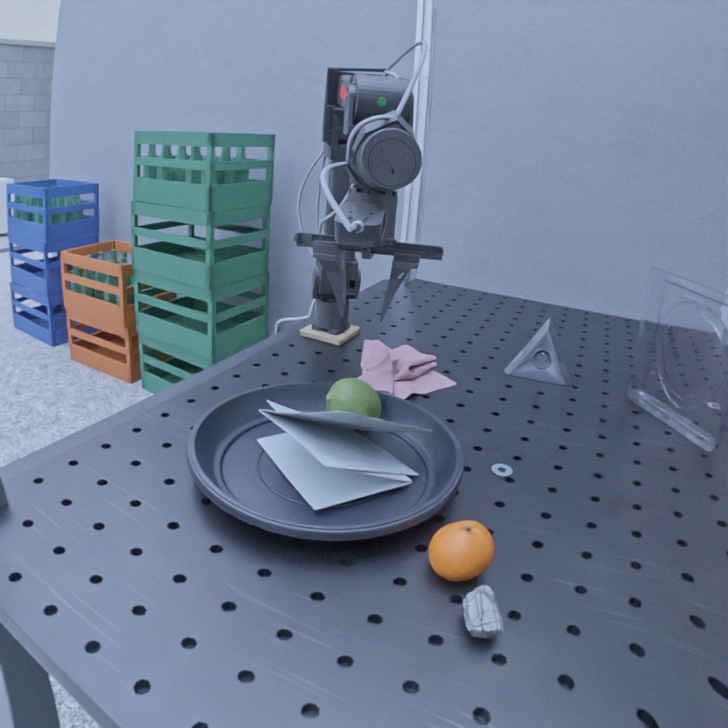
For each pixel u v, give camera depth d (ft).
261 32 6.969
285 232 7.348
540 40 5.296
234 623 1.121
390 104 1.869
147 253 6.425
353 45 6.374
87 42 8.781
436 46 5.883
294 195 7.174
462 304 3.983
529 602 1.202
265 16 6.893
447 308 3.866
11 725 1.404
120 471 1.713
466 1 5.595
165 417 2.124
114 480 1.656
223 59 7.351
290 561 1.380
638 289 5.265
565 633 1.075
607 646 1.021
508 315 3.774
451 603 1.222
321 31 6.543
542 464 1.911
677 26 4.501
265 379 2.567
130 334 7.056
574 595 1.208
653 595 1.166
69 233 8.075
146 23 7.978
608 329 3.555
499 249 5.983
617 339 3.340
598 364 2.911
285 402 2.230
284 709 0.878
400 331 3.345
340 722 0.855
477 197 6.001
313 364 2.780
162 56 7.911
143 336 6.868
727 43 4.270
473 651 1.046
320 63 6.636
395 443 2.043
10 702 1.380
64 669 0.896
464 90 5.835
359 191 1.958
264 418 2.148
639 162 5.035
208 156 5.662
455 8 5.676
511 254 5.924
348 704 0.899
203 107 7.670
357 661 1.024
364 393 2.070
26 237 7.983
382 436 2.091
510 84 5.567
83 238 8.349
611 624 1.086
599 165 5.262
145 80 8.170
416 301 3.995
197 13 7.441
